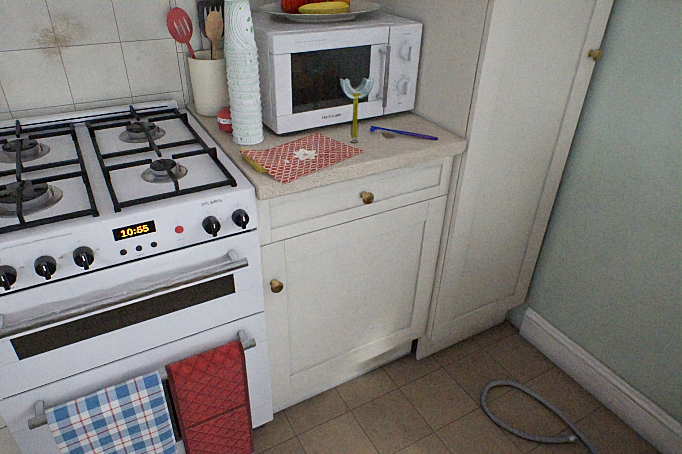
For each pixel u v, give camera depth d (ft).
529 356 6.135
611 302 5.198
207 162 3.844
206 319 3.841
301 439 5.077
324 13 4.237
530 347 6.267
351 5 4.729
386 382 5.733
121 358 3.670
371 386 5.678
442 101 4.463
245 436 4.398
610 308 5.226
